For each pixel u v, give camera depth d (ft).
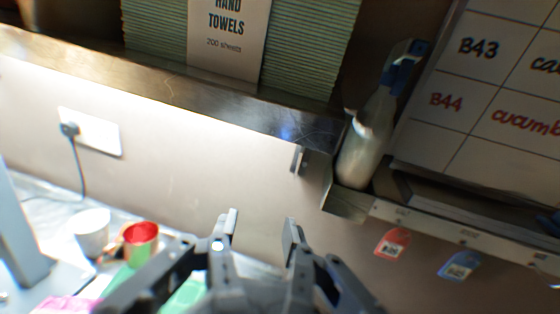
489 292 1.671
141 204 2.148
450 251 1.595
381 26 1.126
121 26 0.892
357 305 0.366
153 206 2.120
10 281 1.543
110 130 1.796
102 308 0.265
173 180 1.915
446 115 1.182
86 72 0.684
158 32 0.734
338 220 1.701
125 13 0.727
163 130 1.712
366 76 1.239
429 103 1.174
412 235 1.610
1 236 1.278
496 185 1.276
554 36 0.955
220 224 0.522
